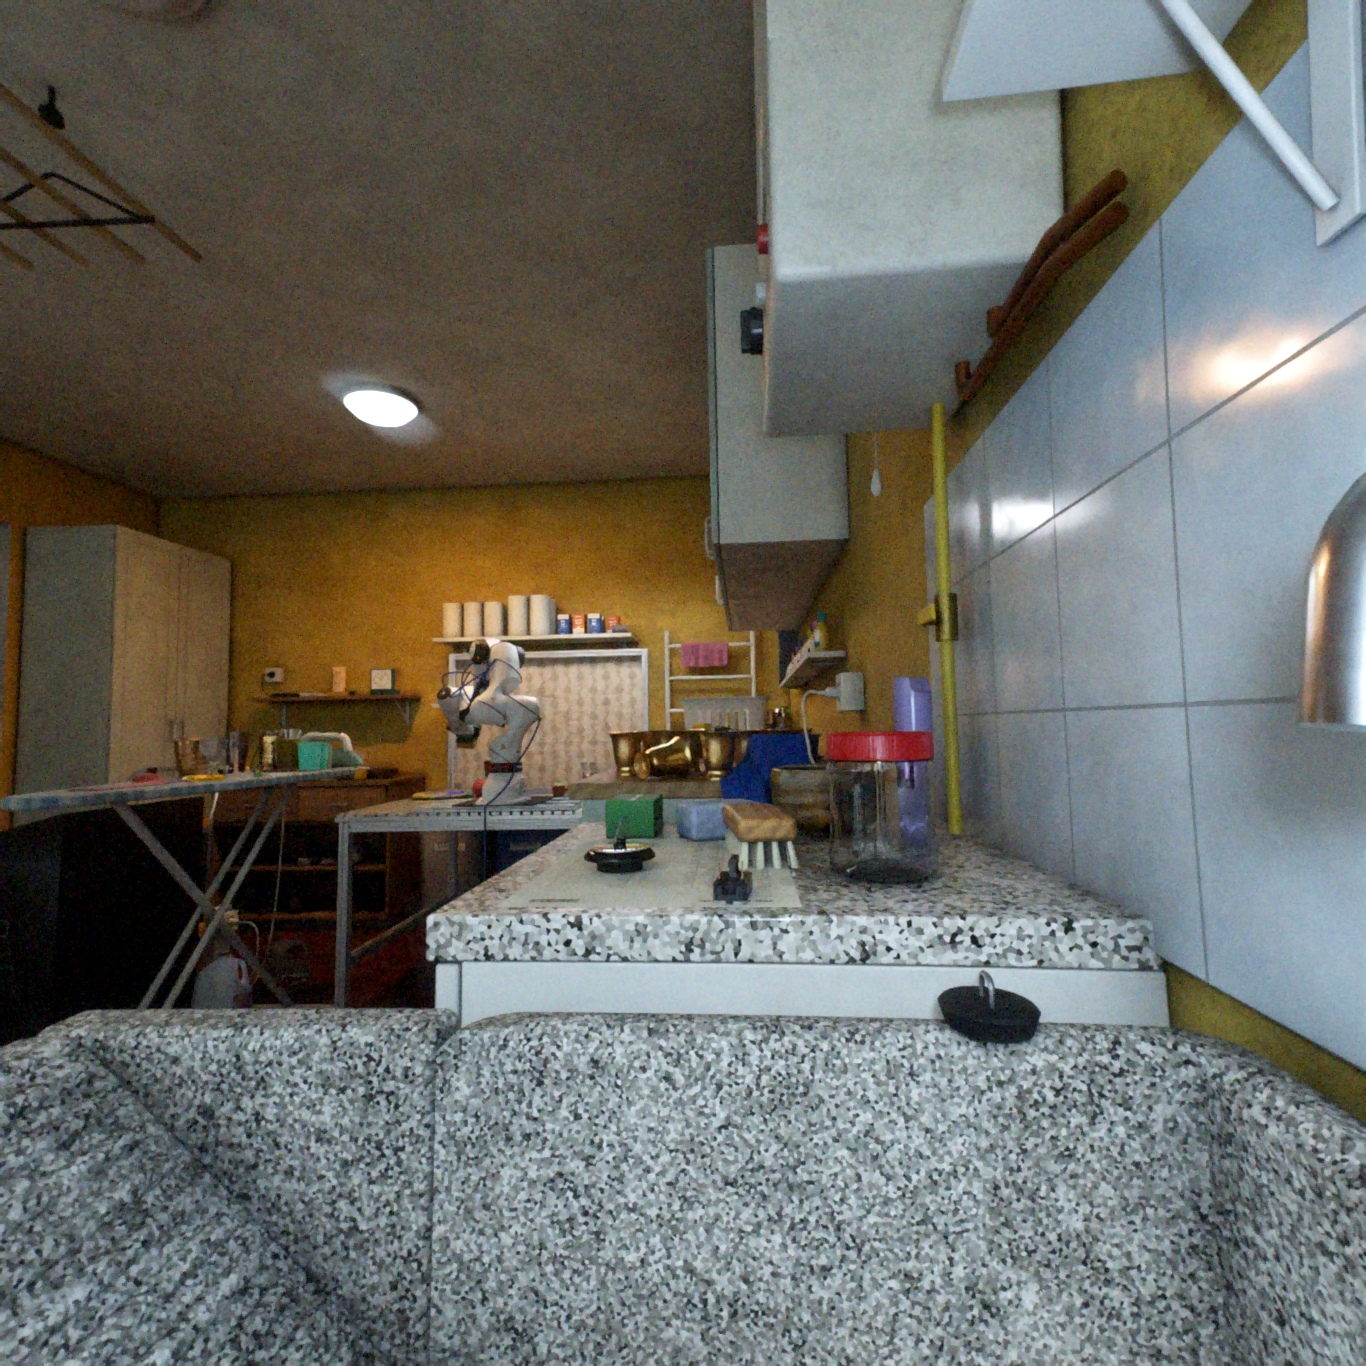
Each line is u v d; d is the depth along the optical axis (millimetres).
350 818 2563
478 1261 362
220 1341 321
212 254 2203
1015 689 650
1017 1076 346
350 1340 355
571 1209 360
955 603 773
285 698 4052
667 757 1541
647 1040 367
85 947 2177
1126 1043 351
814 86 571
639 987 467
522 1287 359
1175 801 416
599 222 2071
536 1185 362
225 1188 375
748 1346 349
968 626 780
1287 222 328
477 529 4233
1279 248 333
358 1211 369
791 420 825
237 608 4327
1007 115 556
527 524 4209
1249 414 351
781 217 567
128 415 3287
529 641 3994
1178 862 415
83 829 2175
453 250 2183
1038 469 592
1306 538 318
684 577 4108
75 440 3562
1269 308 339
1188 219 397
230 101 1686
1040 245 511
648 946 469
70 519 3852
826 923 460
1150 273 432
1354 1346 263
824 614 1823
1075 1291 338
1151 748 438
